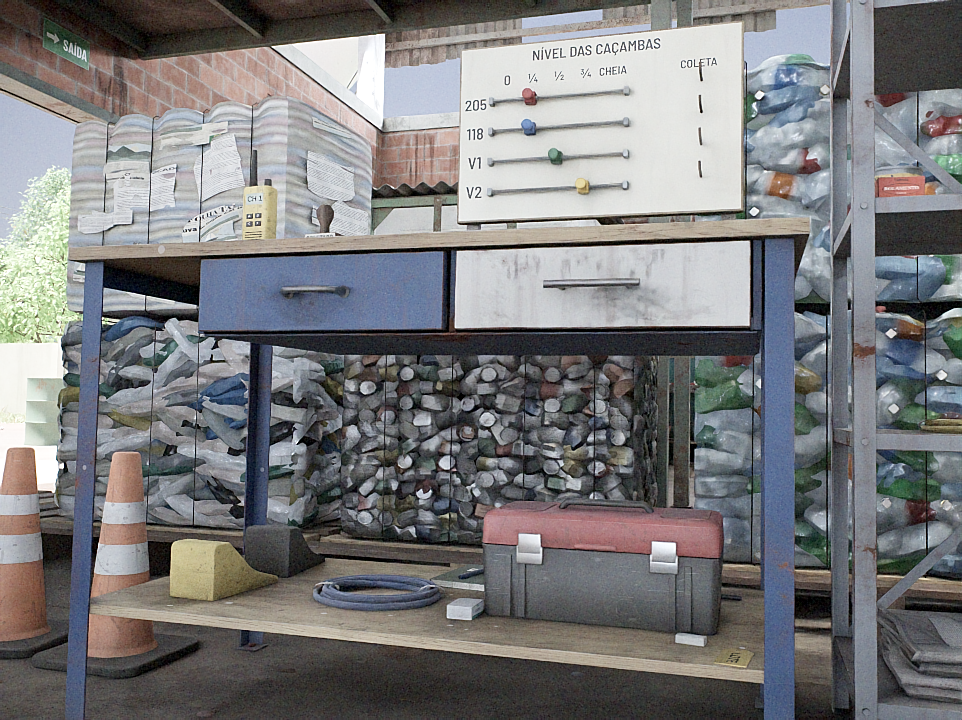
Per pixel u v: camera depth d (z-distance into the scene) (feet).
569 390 8.781
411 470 9.179
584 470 8.746
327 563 6.505
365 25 20.037
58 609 7.947
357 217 11.036
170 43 21.533
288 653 6.689
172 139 10.299
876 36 4.938
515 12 19.019
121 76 21.300
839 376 5.807
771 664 3.989
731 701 5.777
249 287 4.834
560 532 4.854
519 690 5.919
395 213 26.545
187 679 6.016
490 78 6.484
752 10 32.980
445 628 4.666
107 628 6.301
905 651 4.797
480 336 4.661
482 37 36.017
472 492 9.000
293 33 20.562
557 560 4.849
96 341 5.150
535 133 6.329
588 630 4.682
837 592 5.733
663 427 12.878
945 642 4.638
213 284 4.900
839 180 5.879
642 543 4.722
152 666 6.205
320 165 10.257
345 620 4.797
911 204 4.493
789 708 3.957
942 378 7.814
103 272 5.170
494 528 4.963
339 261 4.686
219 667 6.302
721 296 4.110
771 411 4.054
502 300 4.414
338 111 32.451
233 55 25.887
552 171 6.307
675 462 17.349
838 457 5.780
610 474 8.668
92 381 5.142
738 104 5.961
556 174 6.297
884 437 4.465
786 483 4.017
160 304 10.279
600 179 6.203
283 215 9.701
